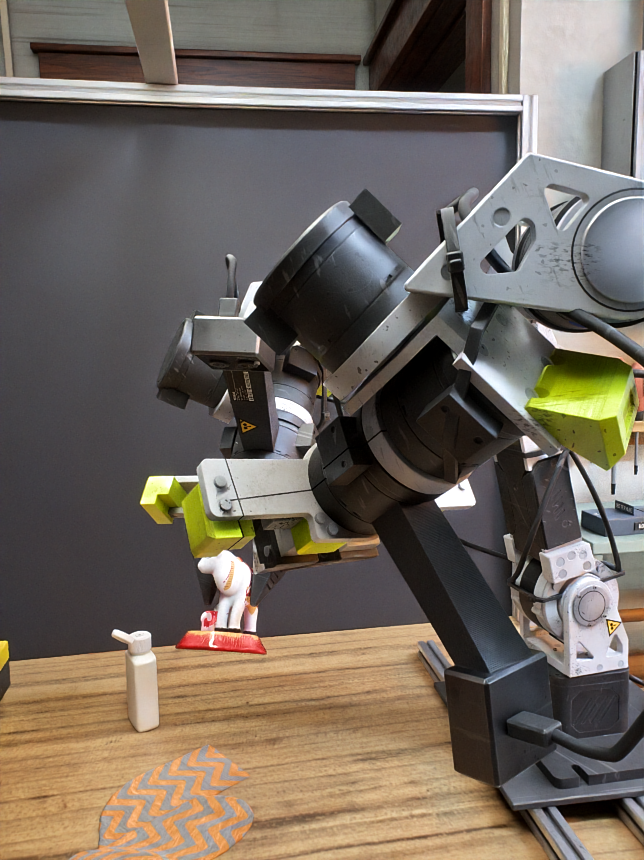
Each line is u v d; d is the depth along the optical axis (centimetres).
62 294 87.4
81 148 85.9
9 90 82.2
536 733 27.5
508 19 128.5
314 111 89.5
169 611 94.0
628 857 55.3
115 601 92.7
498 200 25.8
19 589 90.6
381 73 219.0
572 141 127.3
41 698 81.7
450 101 90.6
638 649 140.7
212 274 89.9
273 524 33.9
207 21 228.8
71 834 59.2
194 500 32.2
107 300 88.3
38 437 88.9
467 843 57.0
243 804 61.9
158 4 65.2
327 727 73.9
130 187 87.2
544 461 61.3
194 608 94.4
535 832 57.4
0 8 219.5
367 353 27.4
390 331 27.1
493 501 99.4
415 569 31.6
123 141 86.5
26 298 86.8
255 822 59.9
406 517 31.9
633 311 26.1
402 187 92.4
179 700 80.2
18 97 82.8
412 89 218.0
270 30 231.7
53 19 222.7
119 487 91.1
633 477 136.4
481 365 26.6
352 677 84.5
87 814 61.6
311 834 58.3
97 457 90.2
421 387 28.5
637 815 57.0
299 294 27.9
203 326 42.8
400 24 194.8
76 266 87.3
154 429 91.0
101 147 86.2
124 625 93.2
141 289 88.8
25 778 67.0
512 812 60.5
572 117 126.8
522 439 60.9
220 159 88.5
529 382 27.7
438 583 30.6
